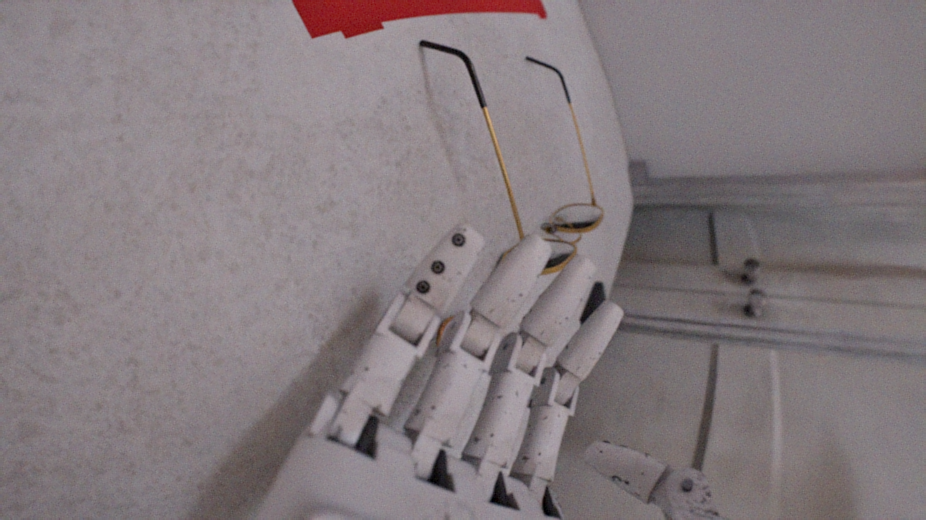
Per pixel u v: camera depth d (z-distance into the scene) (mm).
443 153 146
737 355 327
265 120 82
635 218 762
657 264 579
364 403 60
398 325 77
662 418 339
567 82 271
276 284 90
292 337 94
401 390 132
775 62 221
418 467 57
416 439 62
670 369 394
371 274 120
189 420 62
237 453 73
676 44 303
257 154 82
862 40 133
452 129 150
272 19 74
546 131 228
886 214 271
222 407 72
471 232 80
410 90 128
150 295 57
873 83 146
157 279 59
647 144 452
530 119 209
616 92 424
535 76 218
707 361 362
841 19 138
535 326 92
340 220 108
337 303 109
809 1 151
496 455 68
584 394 448
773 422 224
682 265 536
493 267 179
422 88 133
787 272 358
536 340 93
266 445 82
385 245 124
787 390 243
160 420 55
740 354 324
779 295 342
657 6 280
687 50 298
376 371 66
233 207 77
